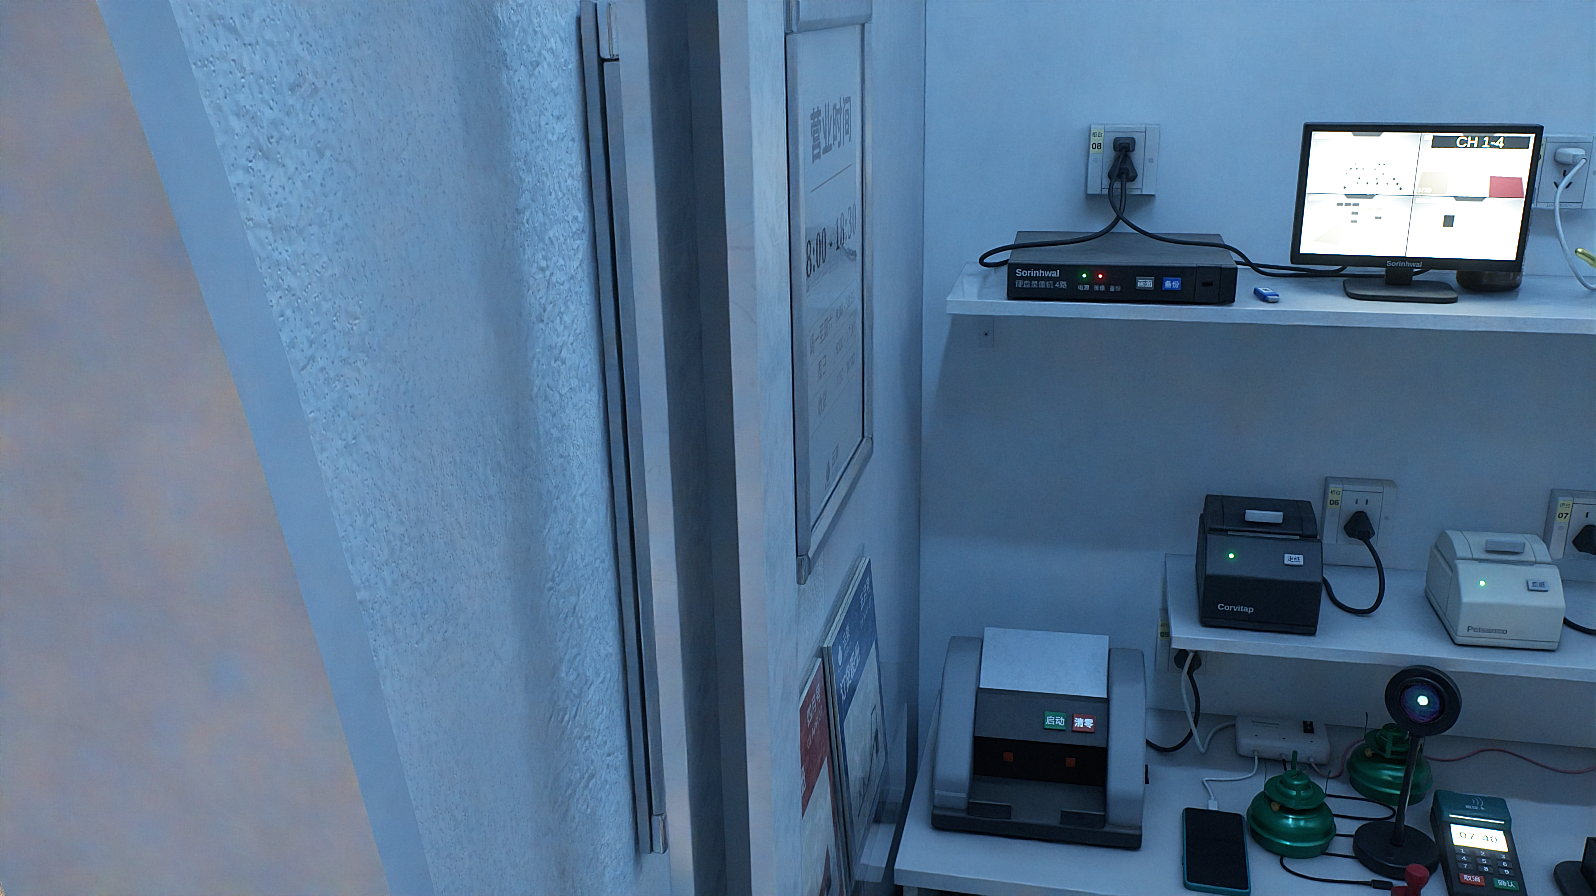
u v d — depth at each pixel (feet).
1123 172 5.402
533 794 1.967
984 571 6.378
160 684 1.448
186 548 1.334
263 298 1.245
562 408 1.997
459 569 1.695
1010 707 5.609
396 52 1.477
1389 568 5.927
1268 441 5.876
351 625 1.426
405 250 1.520
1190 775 5.857
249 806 1.517
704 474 1.990
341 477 1.415
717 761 2.151
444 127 1.594
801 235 3.241
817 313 3.610
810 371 3.563
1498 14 5.139
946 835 5.477
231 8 1.196
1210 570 5.339
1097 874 5.216
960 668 5.676
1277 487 5.934
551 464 1.967
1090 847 5.381
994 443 6.157
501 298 1.772
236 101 1.210
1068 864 5.279
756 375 1.756
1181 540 6.112
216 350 1.192
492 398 1.762
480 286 1.710
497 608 1.811
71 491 1.327
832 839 4.036
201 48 1.160
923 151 5.787
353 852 1.517
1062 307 5.090
